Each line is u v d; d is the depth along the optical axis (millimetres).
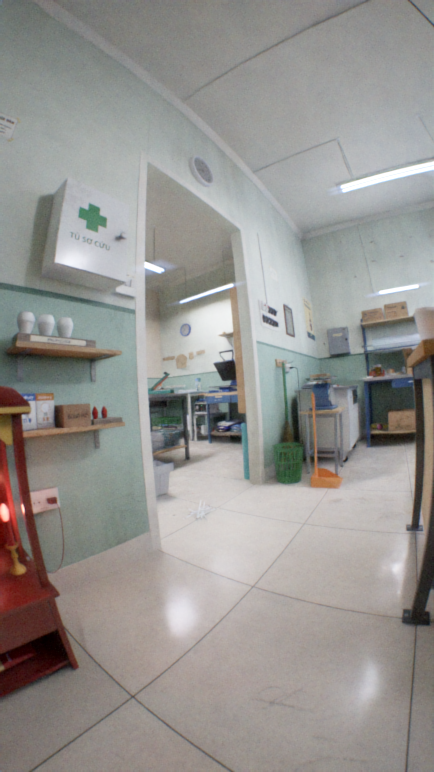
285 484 2048
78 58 931
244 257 2240
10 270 800
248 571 980
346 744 234
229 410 4734
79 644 558
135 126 1311
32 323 770
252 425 2165
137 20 910
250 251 2364
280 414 2507
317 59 1193
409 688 309
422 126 1582
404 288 3039
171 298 5762
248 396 2194
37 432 732
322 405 2248
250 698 394
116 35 992
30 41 686
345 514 1370
